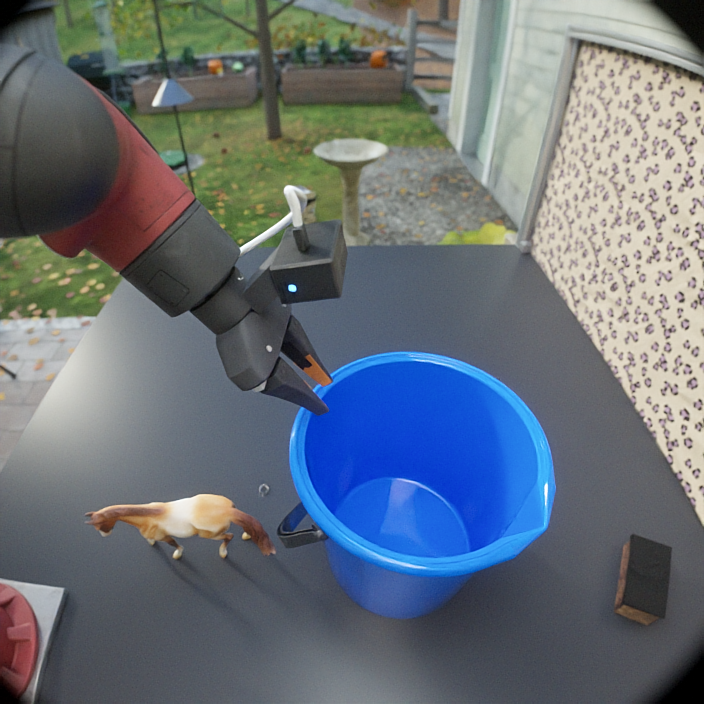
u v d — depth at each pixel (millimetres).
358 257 1235
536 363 885
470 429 538
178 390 841
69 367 896
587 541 593
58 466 703
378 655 494
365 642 506
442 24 6491
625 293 809
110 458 718
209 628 517
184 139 4988
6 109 130
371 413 567
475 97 3901
